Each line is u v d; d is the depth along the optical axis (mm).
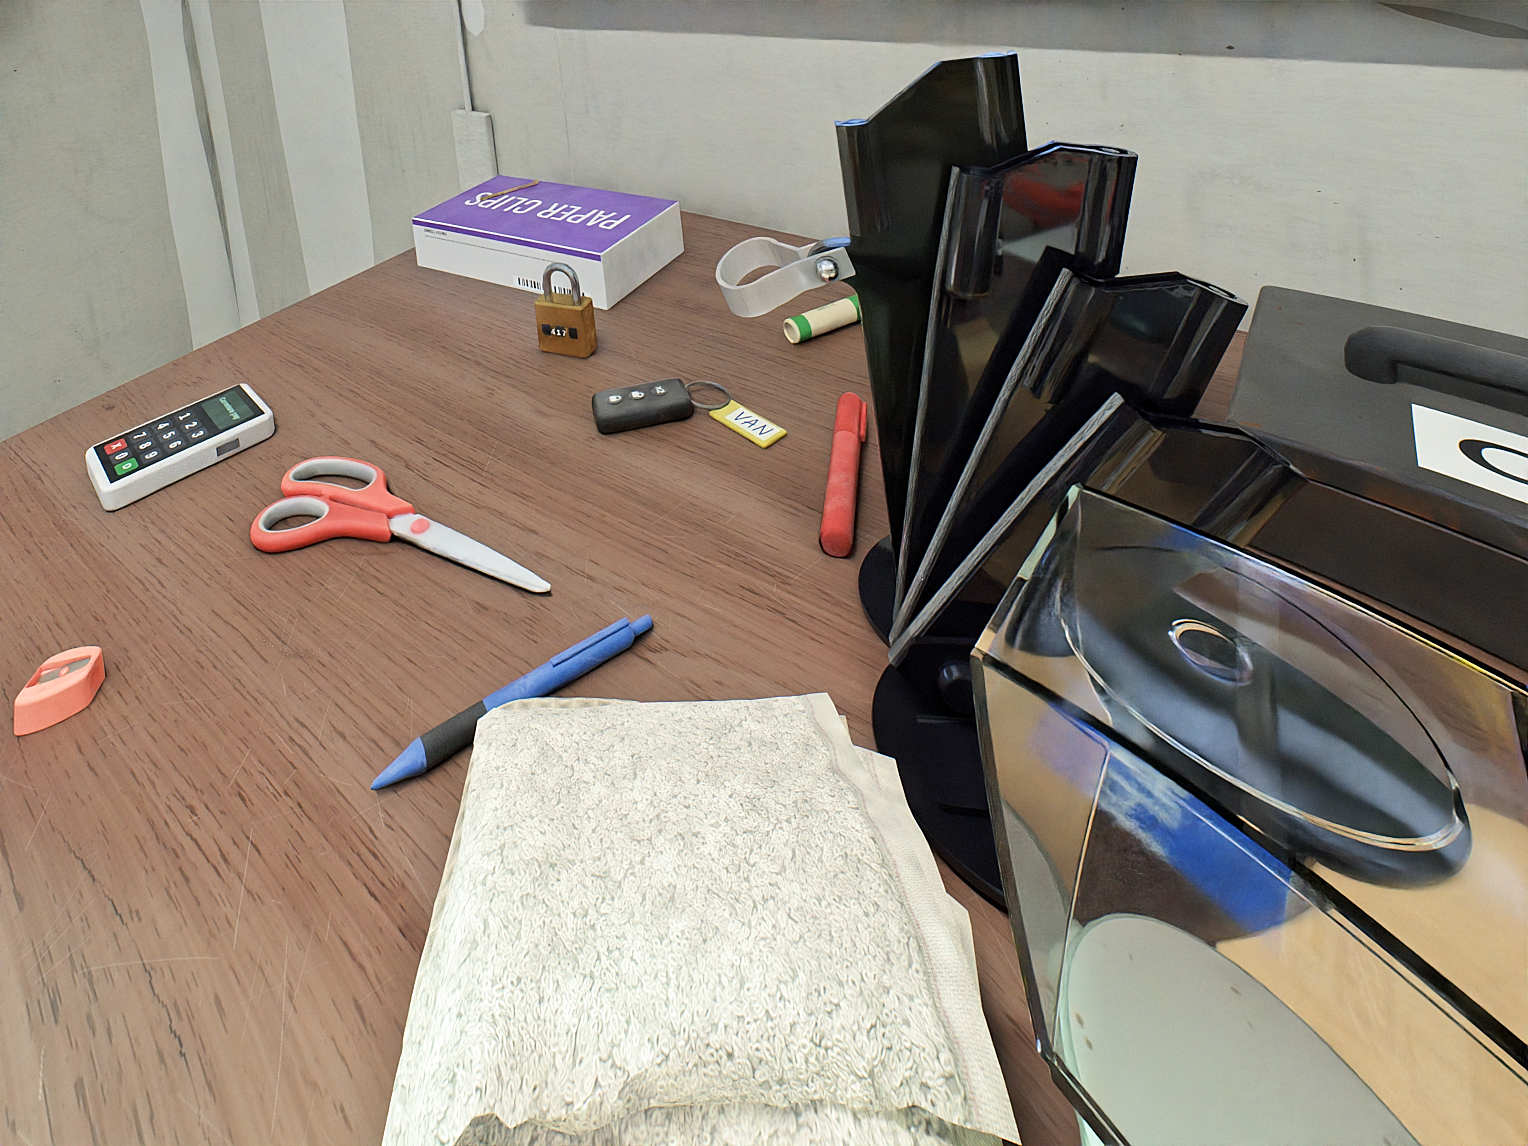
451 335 799
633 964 300
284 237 1645
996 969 347
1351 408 500
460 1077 280
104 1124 356
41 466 685
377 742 435
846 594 484
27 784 454
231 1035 360
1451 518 449
